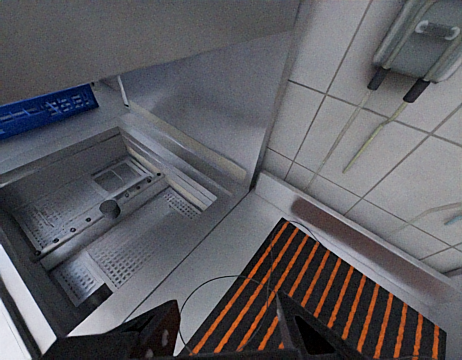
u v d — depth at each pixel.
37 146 0.672
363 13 0.320
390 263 0.458
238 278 0.456
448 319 0.447
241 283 0.449
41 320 0.375
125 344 0.067
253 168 0.568
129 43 0.142
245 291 0.439
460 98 0.307
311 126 0.480
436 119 0.337
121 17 0.130
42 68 0.114
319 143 0.492
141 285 0.430
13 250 0.481
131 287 0.425
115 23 0.129
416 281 0.441
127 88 0.761
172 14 0.155
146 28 0.146
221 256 0.489
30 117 0.706
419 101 0.337
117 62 0.142
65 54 0.118
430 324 0.433
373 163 0.439
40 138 0.700
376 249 0.460
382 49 0.283
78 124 0.773
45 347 0.351
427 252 0.477
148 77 0.636
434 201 0.407
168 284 0.436
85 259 0.577
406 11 0.250
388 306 0.449
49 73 0.117
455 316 0.453
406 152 0.390
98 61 0.133
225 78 0.454
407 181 0.417
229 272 0.466
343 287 0.466
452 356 0.402
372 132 0.407
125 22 0.133
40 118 0.729
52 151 0.664
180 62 0.513
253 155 0.538
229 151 0.592
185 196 0.754
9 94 0.109
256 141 0.503
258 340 0.385
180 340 0.376
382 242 0.447
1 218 0.567
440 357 0.396
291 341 0.086
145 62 0.158
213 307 0.417
